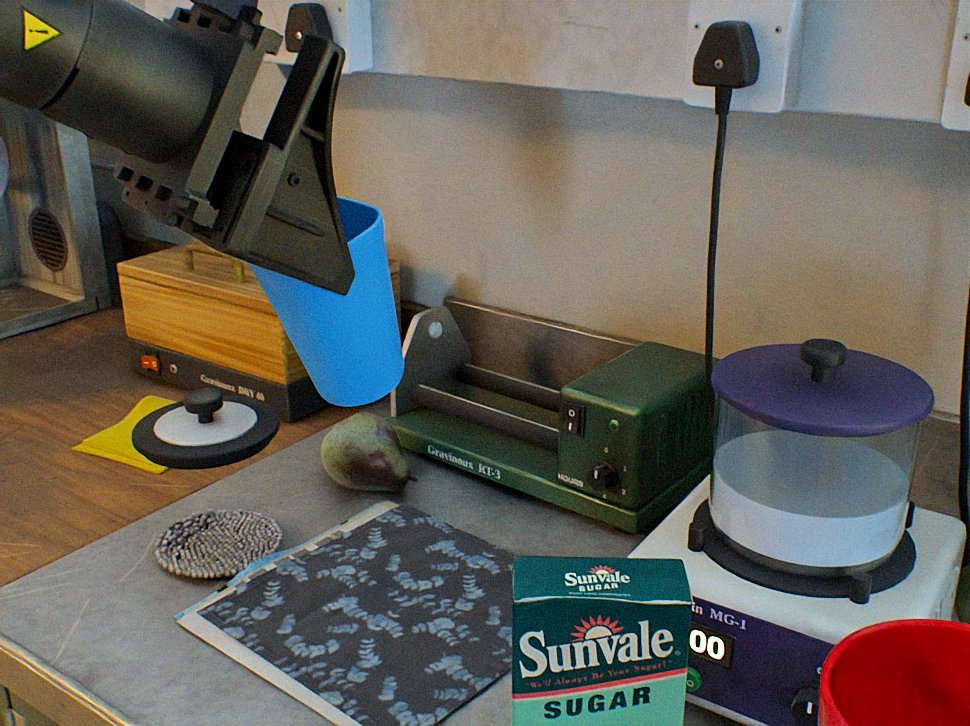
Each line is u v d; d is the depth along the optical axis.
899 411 0.619
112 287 1.549
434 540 0.891
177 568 0.843
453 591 0.821
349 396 0.561
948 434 0.913
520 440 1.010
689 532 0.686
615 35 0.823
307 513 0.942
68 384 1.219
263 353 1.091
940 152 0.864
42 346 1.333
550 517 0.934
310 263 0.491
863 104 0.726
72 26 0.399
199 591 0.831
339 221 0.492
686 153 1.000
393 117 1.207
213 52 0.452
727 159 0.977
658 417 0.869
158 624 0.791
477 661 0.742
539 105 1.083
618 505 0.894
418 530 0.905
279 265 0.466
